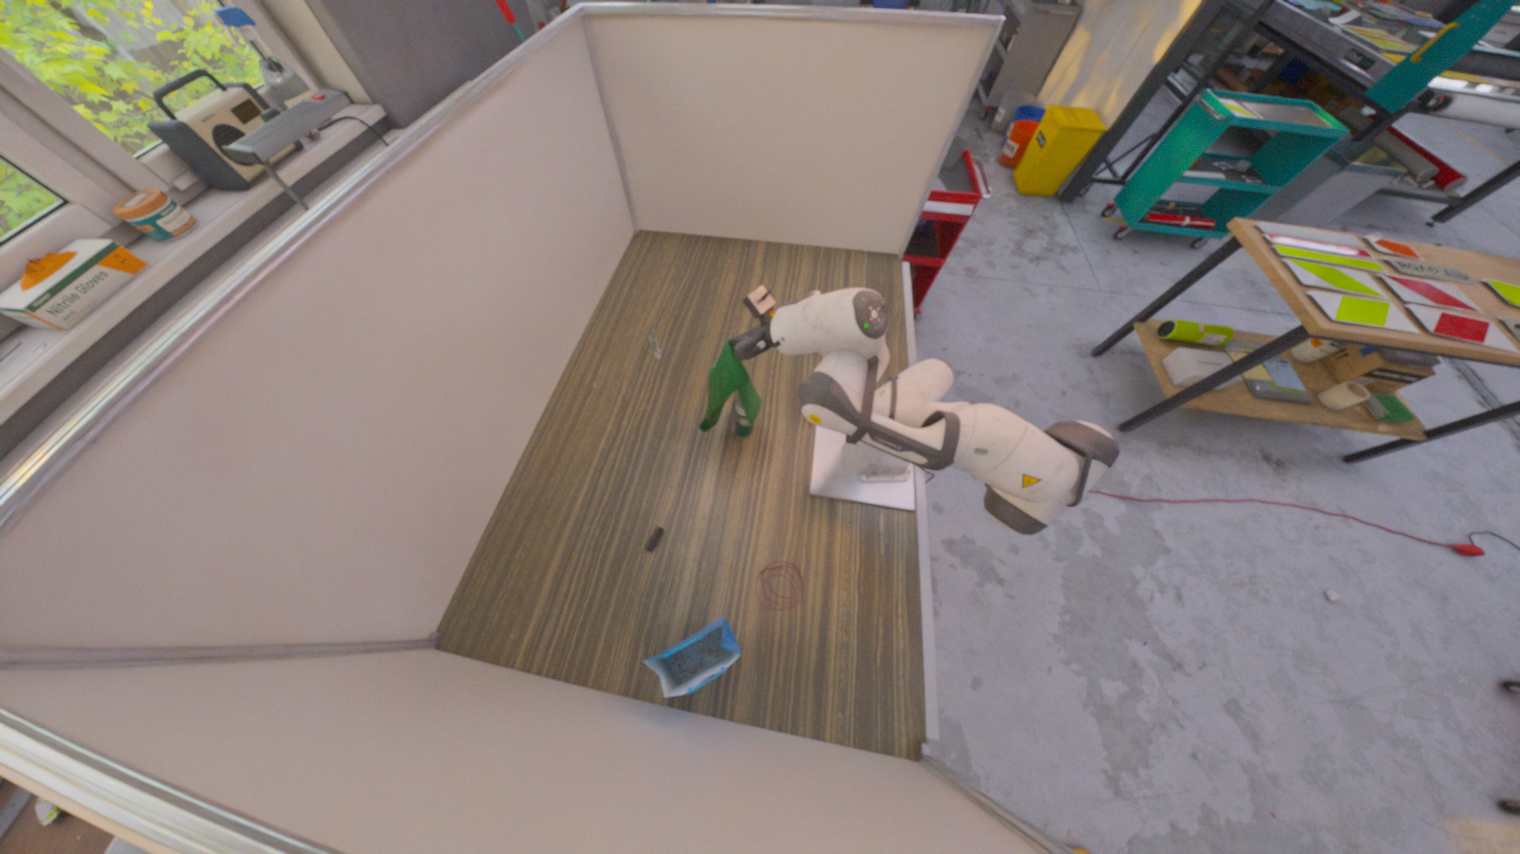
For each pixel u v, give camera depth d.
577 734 0.579
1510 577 1.553
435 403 0.849
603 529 1.067
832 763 0.686
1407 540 1.656
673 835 0.365
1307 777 1.262
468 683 0.712
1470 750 1.264
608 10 1.086
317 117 0.790
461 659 0.883
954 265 2.658
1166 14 2.223
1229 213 2.546
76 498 0.388
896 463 1.046
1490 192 2.581
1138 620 1.539
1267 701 1.382
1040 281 2.565
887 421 0.532
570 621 0.952
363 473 0.711
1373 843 1.162
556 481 1.141
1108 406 2.059
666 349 1.390
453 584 0.982
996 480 0.529
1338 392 1.641
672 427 1.226
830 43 1.080
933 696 0.861
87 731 0.295
